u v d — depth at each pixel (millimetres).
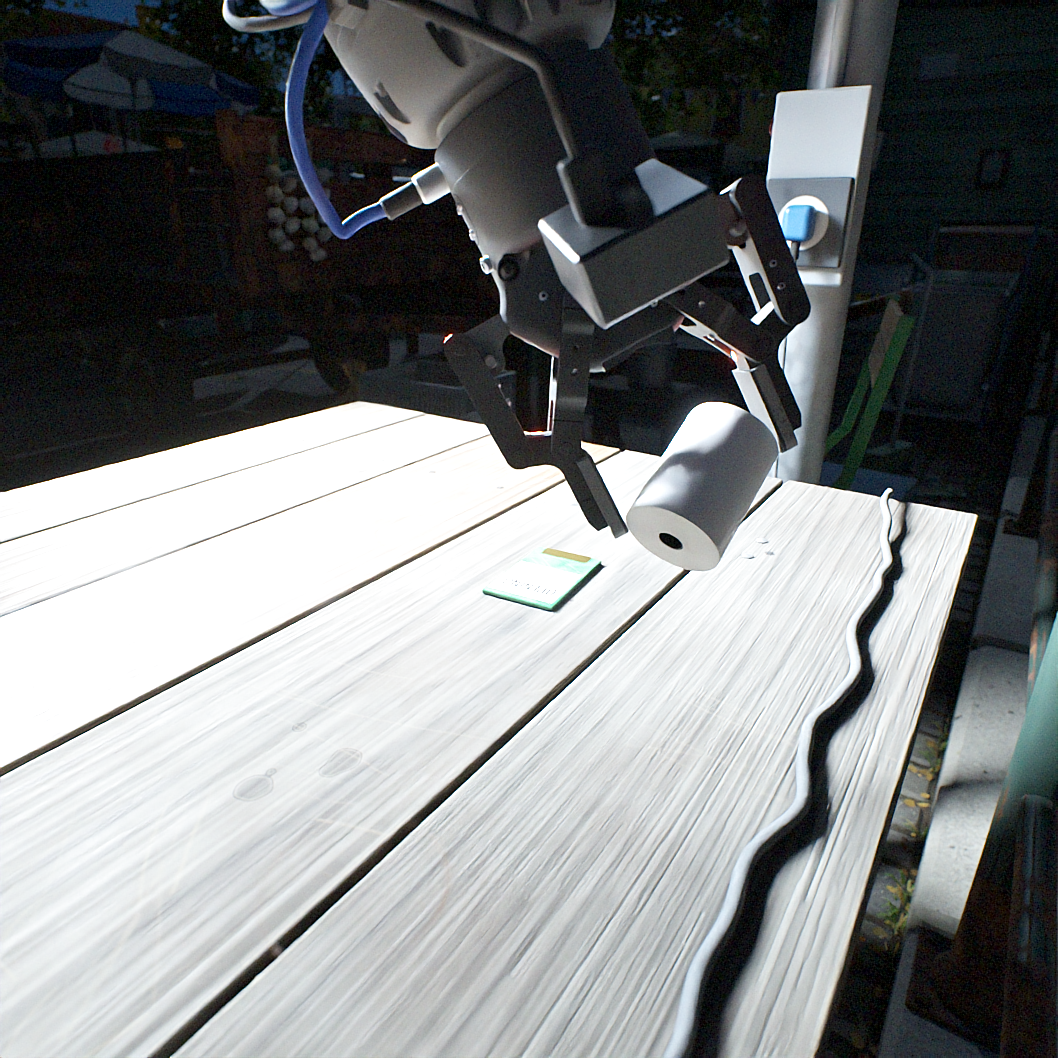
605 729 323
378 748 310
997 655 1563
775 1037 202
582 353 287
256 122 2332
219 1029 203
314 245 2526
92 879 248
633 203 213
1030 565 1971
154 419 3296
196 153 2343
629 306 214
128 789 287
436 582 451
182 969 219
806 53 6602
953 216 6379
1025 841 691
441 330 2768
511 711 334
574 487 309
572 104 249
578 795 286
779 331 298
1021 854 679
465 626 403
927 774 1402
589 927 233
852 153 718
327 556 485
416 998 211
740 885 240
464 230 3252
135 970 219
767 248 286
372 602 428
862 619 404
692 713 334
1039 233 3953
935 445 3468
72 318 3880
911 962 919
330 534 518
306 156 266
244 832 268
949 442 3500
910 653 381
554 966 221
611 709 336
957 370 3212
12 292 3620
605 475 640
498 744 316
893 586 450
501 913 237
